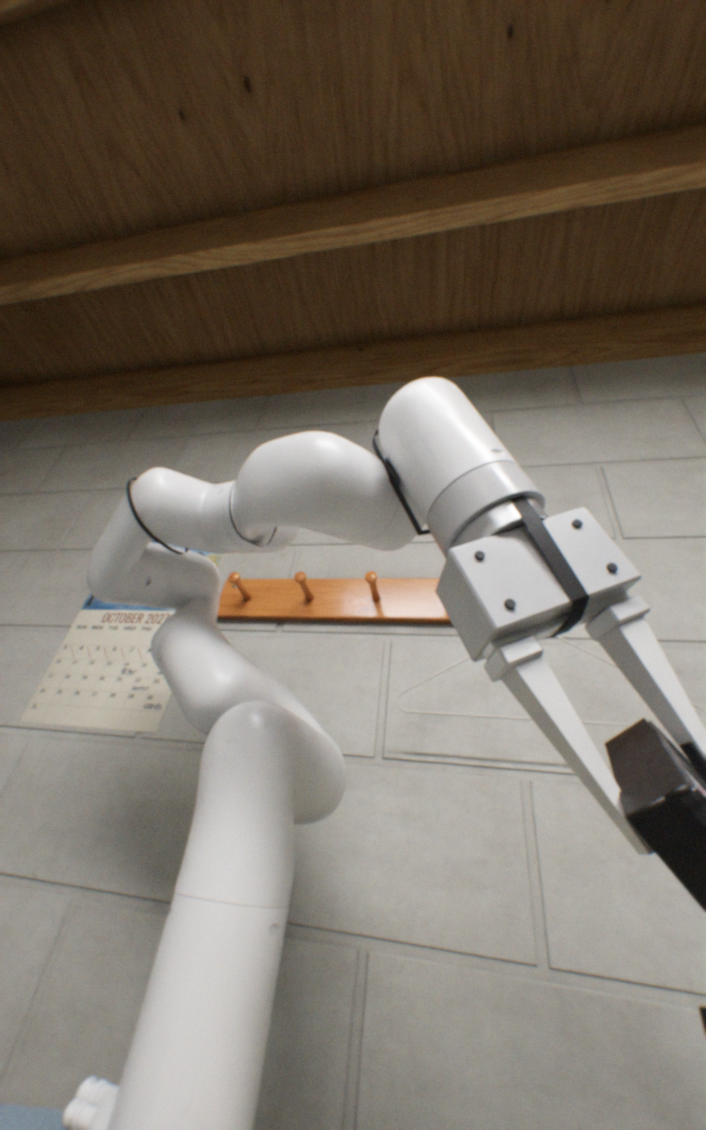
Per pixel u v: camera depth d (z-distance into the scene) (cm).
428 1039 46.1
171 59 91.7
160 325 138.6
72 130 102.8
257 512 34.7
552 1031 44.9
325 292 125.1
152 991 30.3
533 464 92.1
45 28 90.2
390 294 123.5
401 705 67.2
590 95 89.0
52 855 63.4
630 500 82.2
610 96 88.8
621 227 105.5
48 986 54.5
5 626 92.0
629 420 94.7
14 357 154.3
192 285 127.7
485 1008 46.7
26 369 157.7
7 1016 53.5
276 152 101.7
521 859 53.6
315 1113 44.5
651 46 83.1
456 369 118.1
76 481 118.4
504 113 92.4
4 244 124.7
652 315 116.7
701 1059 42.1
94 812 66.0
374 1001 48.5
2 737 76.3
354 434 108.9
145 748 70.5
